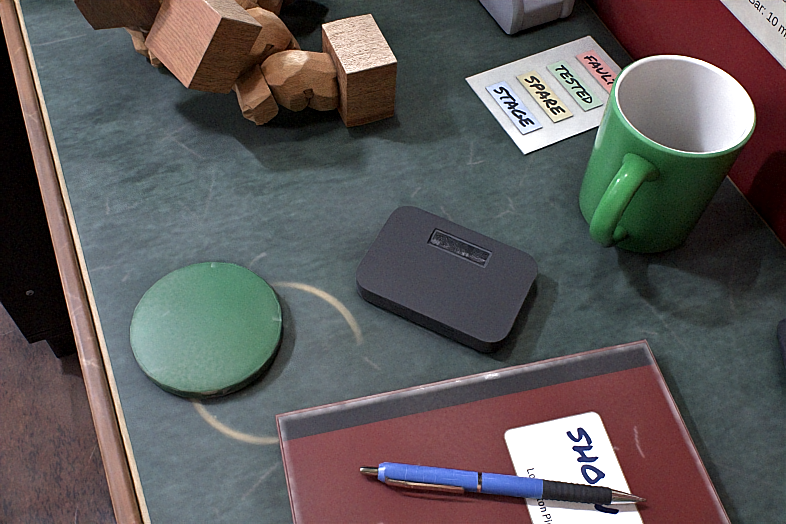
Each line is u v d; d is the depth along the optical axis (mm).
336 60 537
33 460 1202
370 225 521
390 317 484
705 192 468
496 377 447
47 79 580
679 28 566
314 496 406
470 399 439
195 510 416
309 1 639
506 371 449
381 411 433
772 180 526
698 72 482
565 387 445
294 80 528
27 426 1231
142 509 417
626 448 427
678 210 477
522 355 473
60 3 625
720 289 505
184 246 506
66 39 603
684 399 462
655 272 510
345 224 520
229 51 505
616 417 437
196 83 505
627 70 471
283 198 530
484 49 617
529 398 441
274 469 430
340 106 560
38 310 1167
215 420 443
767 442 450
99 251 501
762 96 512
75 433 1228
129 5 508
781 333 476
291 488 408
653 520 407
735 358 478
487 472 417
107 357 464
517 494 405
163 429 439
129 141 551
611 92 462
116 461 428
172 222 515
